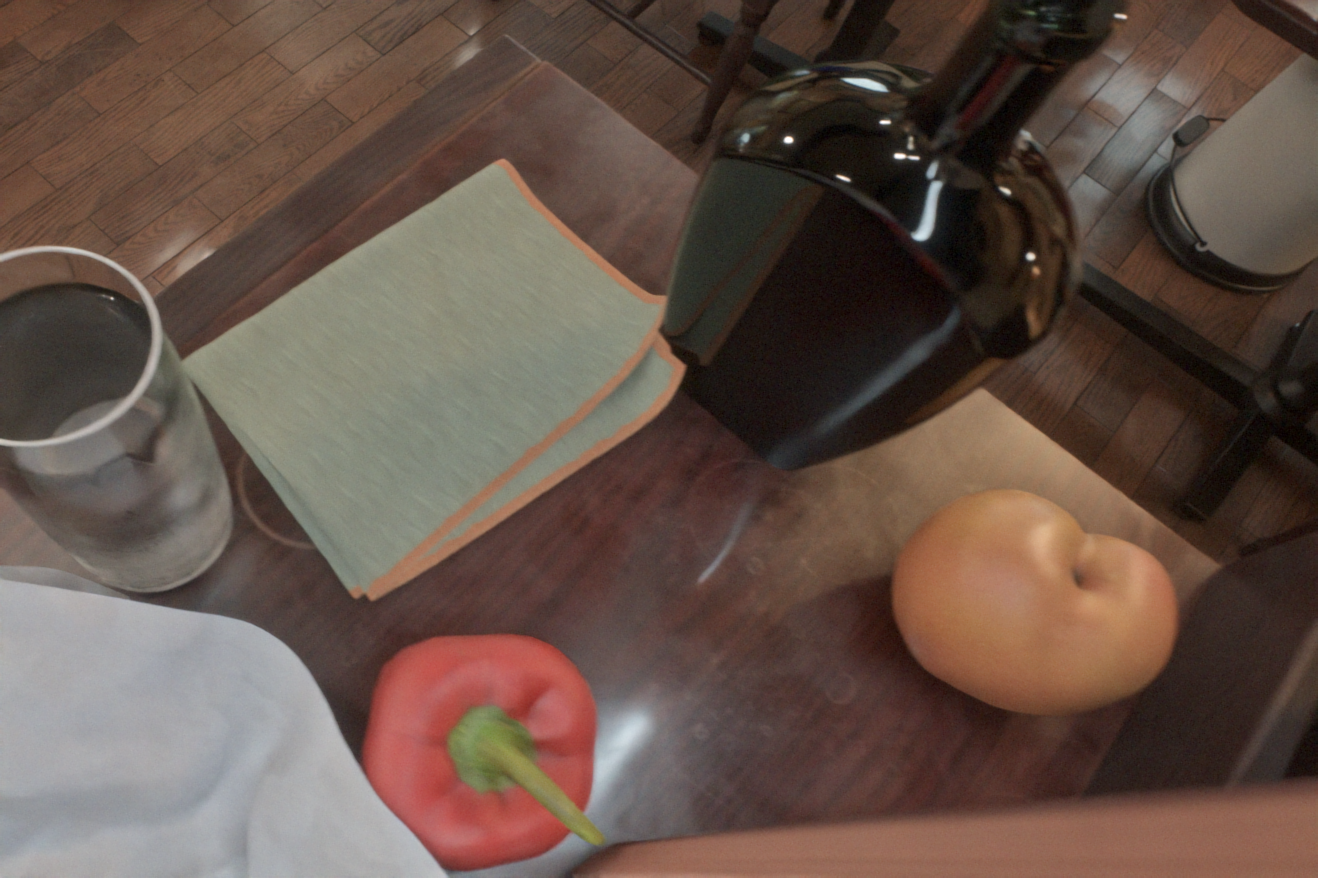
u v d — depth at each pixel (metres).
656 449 0.400
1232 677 0.334
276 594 0.363
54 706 0.285
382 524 0.372
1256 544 1.358
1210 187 1.506
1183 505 1.374
